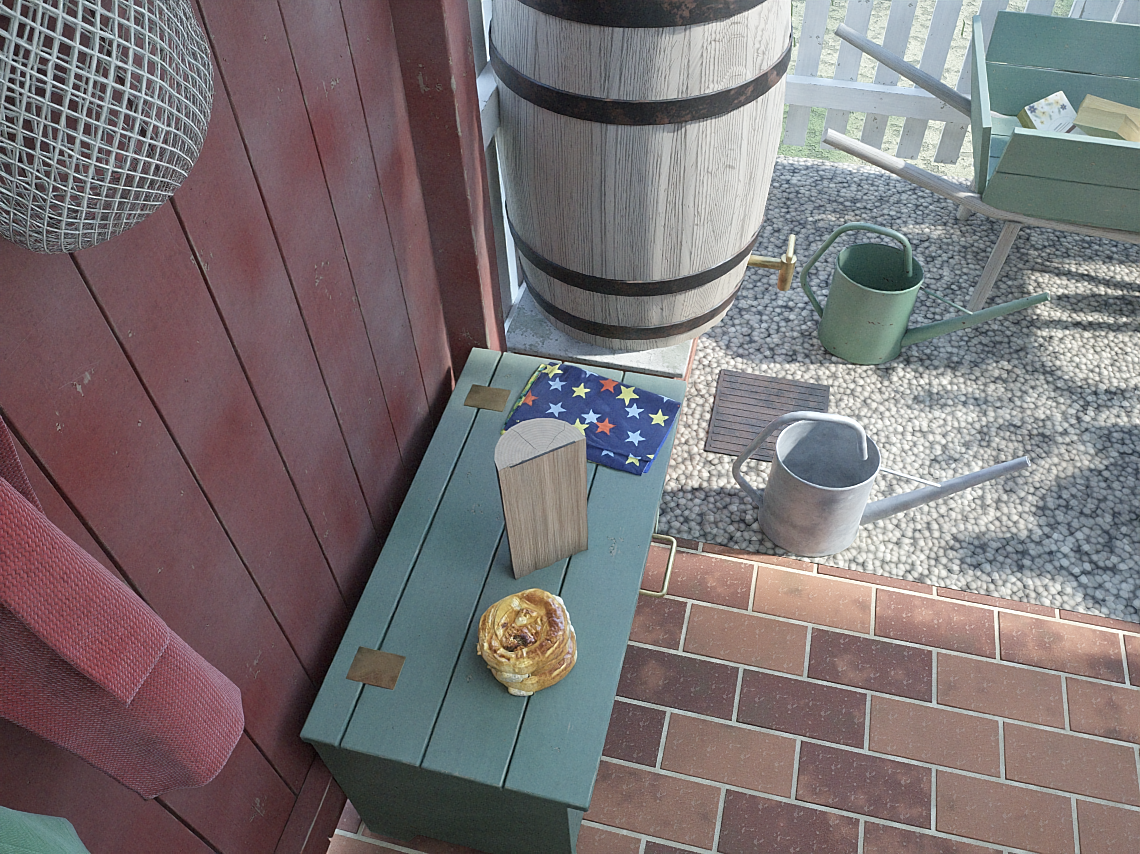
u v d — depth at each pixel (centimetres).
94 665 61.6
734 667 171.0
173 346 86.2
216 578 100.7
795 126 266.0
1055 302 232.9
